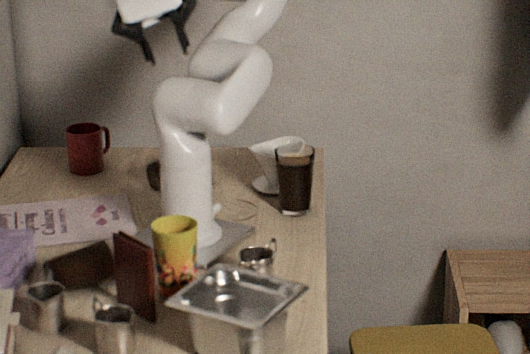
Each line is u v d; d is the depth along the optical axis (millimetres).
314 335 1939
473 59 2762
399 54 2763
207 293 1923
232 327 1805
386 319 3031
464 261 2866
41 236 2290
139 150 2722
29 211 2400
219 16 2743
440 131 2832
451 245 2945
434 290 2994
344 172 2880
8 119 2730
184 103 2111
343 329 3046
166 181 2193
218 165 2631
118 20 1893
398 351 2440
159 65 2793
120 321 1918
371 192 2898
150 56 1873
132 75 2804
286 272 2148
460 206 2904
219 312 1951
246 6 2252
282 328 1871
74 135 2548
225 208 2414
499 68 2768
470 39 2744
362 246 2954
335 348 3068
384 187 2892
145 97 2824
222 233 2279
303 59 2775
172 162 2169
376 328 2528
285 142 2522
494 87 2786
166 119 2143
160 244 2023
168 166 2177
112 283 2116
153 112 2155
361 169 2876
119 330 1859
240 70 2121
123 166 2633
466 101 2801
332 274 2987
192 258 2045
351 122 2831
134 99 2827
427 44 2752
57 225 2336
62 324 1963
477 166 2863
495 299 2683
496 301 2674
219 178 2562
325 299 2053
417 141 2844
